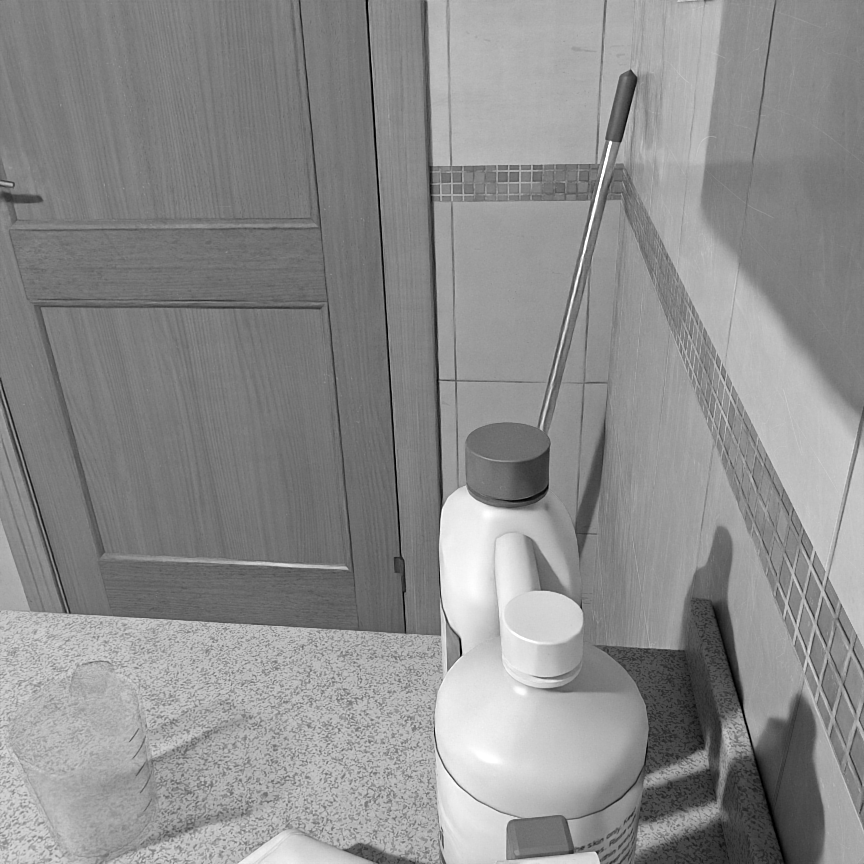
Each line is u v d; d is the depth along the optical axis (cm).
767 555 47.6
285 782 54.0
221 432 176.1
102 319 167.2
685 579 72.7
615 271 148.2
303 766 55.1
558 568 44.4
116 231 157.3
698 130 72.5
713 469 62.6
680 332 78.8
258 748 56.6
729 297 58.9
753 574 50.5
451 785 31.5
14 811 52.7
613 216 143.9
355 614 193.7
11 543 194.6
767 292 49.1
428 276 151.7
